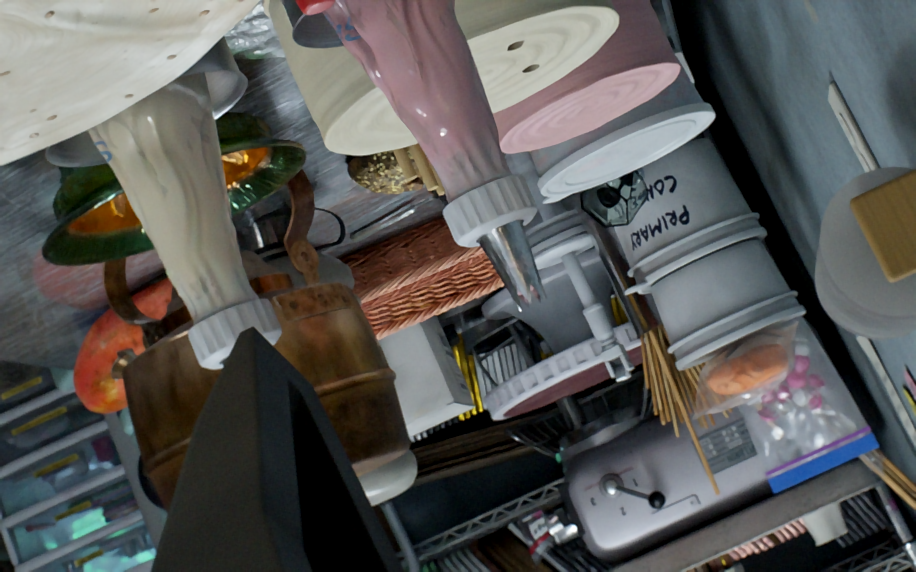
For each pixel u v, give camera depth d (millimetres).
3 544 4007
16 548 3886
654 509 3152
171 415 1477
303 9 722
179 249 891
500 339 3504
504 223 860
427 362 2651
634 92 1494
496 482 4164
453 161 870
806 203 2588
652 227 2351
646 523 3149
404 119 882
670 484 3157
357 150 1251
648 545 3151
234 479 148
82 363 1877
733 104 3130
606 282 2910
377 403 1507
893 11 1152
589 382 2982
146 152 898
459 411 2772
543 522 3610
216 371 1468
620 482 3165
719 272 2325
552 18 1155
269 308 893
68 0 393
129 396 1526
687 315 2331
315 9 724
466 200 862
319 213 1899
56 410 3911
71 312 1847
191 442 160
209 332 878
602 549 3153
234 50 1280
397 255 2150
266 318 885
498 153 878
